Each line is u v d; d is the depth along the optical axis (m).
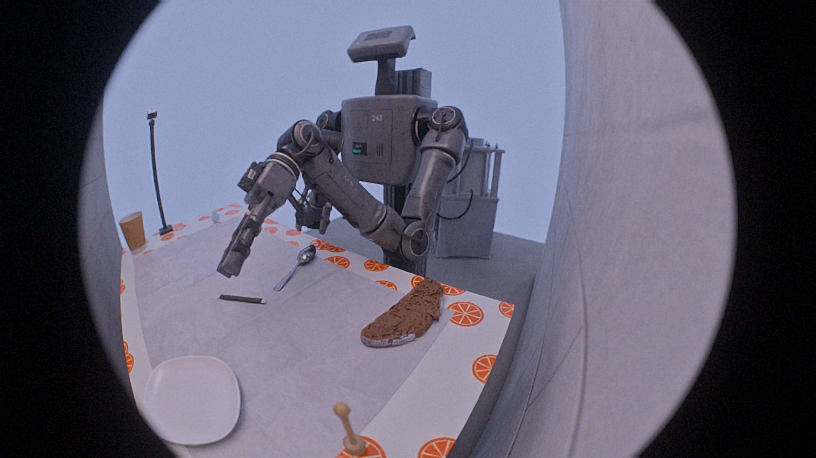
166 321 0.269
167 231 0.580
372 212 0.483
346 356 0.300
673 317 0.059
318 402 0.226
